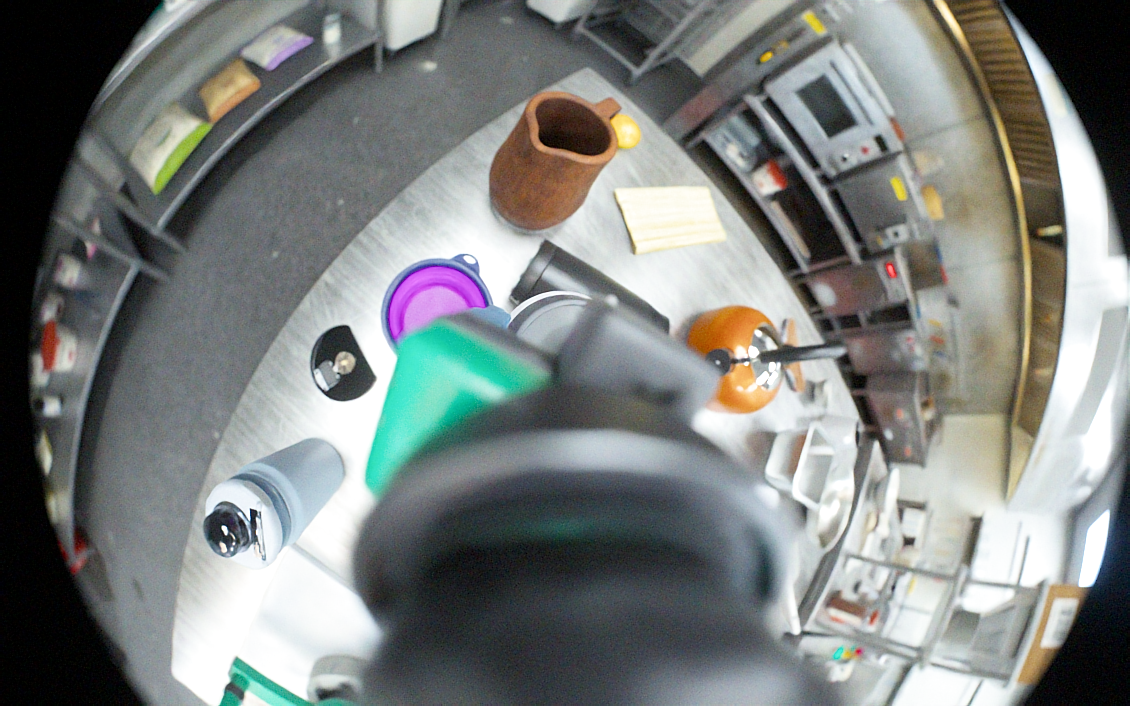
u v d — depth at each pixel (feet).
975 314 5.240
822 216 7.321
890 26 2.113
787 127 4.587
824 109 4.567
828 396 2.428
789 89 3.603
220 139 1.751
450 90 3.936
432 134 3.834
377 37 2.653
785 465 1.907
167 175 1.274
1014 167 1.763
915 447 7.284
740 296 2.052
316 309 1.038
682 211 1.848
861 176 3.987
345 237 3.337
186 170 1.539
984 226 3.571
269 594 0.758
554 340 0.458
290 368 0.979
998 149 2.033
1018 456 4.538
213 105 1.446
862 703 2.435
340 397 1.063
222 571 0.688
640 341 0.169
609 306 0.171
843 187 4.415
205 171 1.756
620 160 1.707
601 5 4.809
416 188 1.228
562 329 0.466
